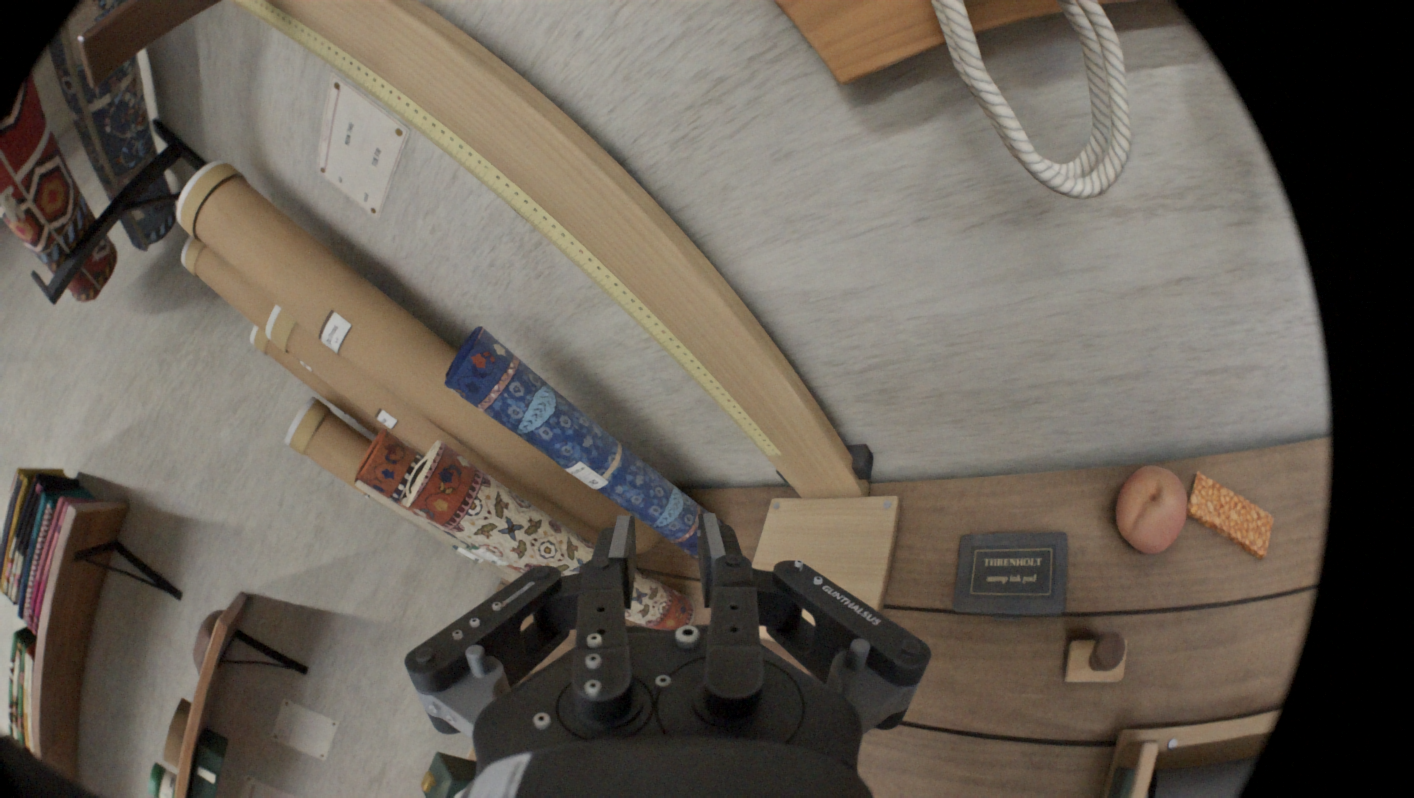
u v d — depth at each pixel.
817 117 0.189
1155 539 0.151
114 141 0.180
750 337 0.331
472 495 0.389
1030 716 0.205
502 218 0.366
